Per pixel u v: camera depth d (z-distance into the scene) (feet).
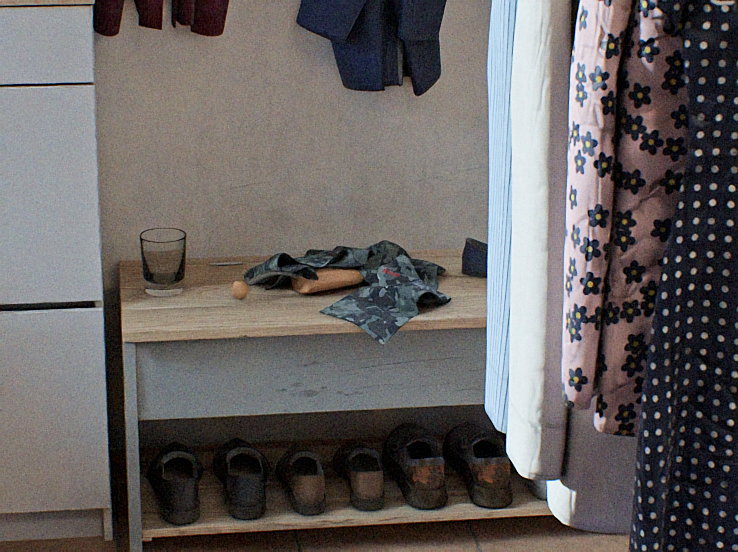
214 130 11.552
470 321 10.818
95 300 10.875
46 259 10.750
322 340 10.818
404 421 12.391
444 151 11.809
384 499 11.406
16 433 11.078
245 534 11.560
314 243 11.889
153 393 10.778
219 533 11.569
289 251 11.883
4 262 10.720
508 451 6.678
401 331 10.870
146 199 11.636
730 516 6.031
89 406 11.087
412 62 11.297
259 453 11.445
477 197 11.943
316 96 11.573
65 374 10.999
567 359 6.071
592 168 5.851
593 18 5.764
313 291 11.073
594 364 6.042
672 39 5.724
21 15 10.269
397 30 11.277
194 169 11.616
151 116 11.467
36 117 10.469
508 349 6.793
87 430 11.135
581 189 5.904
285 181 11.726
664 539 6.146
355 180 11.789
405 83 11.626
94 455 11.195
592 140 5.832
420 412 12.386
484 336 10.955
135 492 10.954
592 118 5.817
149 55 11.340
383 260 11.406
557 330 6.358
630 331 6.038
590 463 6.532
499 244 6.739
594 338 6.004
